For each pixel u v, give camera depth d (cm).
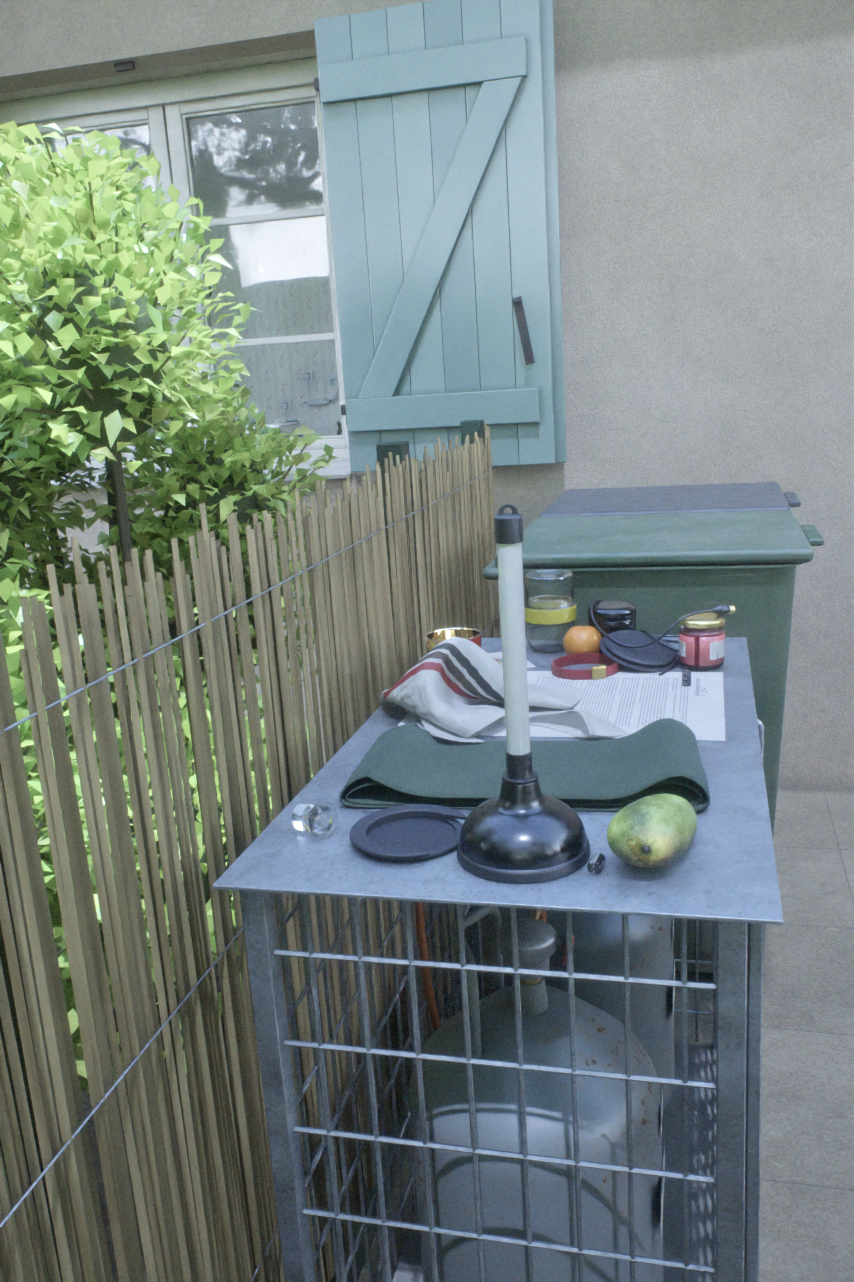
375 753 122.6
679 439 293.9
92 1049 90.5
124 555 175.1
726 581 189.8
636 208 281.6
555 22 275.0
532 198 277.7
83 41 305.7
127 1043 96.1
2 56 312.5
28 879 81.6
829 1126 175.5
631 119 276.5
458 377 294.2
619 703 145.5
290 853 106.0
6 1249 80.2
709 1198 157.7
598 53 274.5
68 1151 87.2
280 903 108.3
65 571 202.9
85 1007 89.4
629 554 191.3
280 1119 107.7
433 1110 119.3
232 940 116.7
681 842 95.3
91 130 338.5
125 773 167.2
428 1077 122.8
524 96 272.0
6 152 149.3
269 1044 105.6
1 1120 79.9
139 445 191.7
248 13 292.8
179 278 155.8
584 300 290.6
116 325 153.0
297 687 136.3
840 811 293.8
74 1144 88.8
